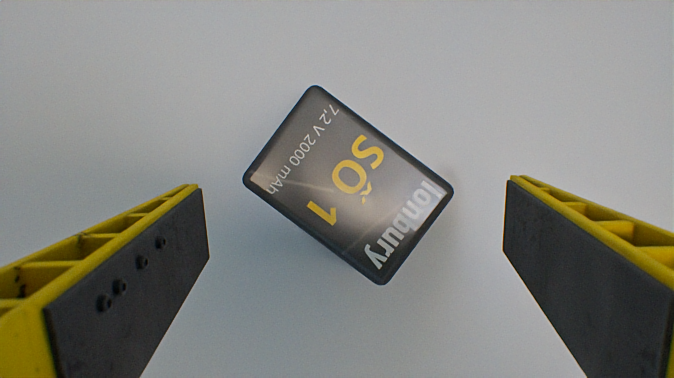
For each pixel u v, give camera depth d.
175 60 0.170
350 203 0.150
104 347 0.078
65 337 0.068
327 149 0.149
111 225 0.098
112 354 0.081
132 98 0.170
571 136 0.171
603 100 0.171
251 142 0.170
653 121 0.171
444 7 0.170
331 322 0.171
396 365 0.171
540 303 0.108
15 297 0.076
